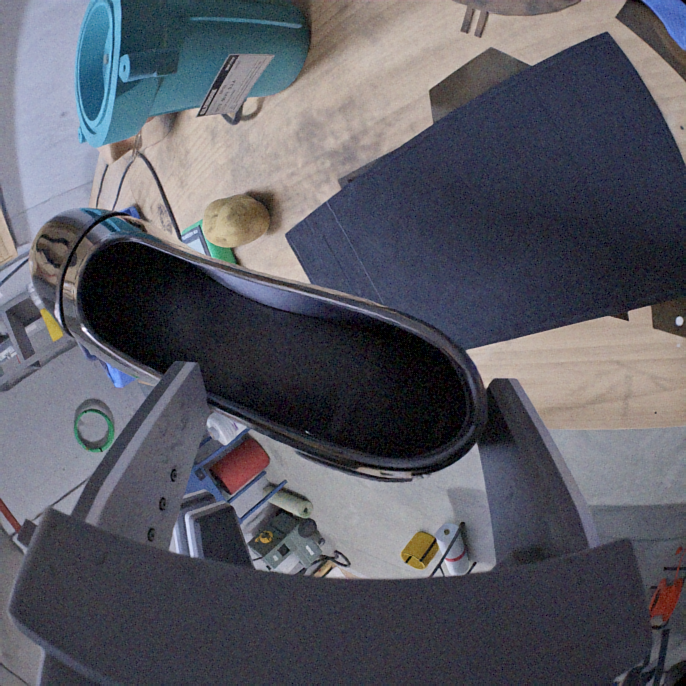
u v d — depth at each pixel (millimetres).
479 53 175
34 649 877
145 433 69
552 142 179
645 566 1065
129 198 681
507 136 199
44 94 356
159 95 194
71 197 851
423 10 176
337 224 341
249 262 476
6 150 408
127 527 56
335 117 281
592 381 239
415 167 259
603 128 148
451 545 1833
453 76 199
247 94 256
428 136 237
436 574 2545
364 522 2858
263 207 379
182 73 187
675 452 852
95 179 823
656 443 915
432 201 265
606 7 88
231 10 176
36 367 1665
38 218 806
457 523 1987
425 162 251
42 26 193
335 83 260
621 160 151
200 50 180
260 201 401
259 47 214
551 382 268
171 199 546
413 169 261
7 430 2132
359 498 2667
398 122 248
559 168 186
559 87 153
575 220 196
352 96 259
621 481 1084
